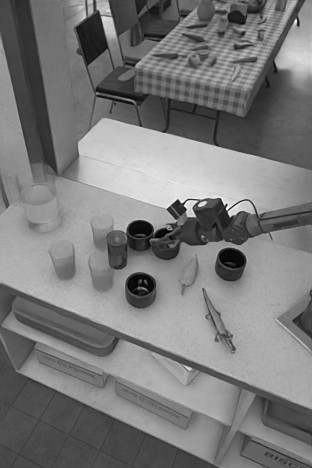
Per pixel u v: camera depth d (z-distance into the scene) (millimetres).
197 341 1084
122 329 1105
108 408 1748
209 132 3465
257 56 2778
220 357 1053
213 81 2512
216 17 3283
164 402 1631
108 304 1159
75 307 1150
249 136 3434
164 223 1389
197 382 1442
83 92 3907
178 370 1407
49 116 1373
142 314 1138
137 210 1431
